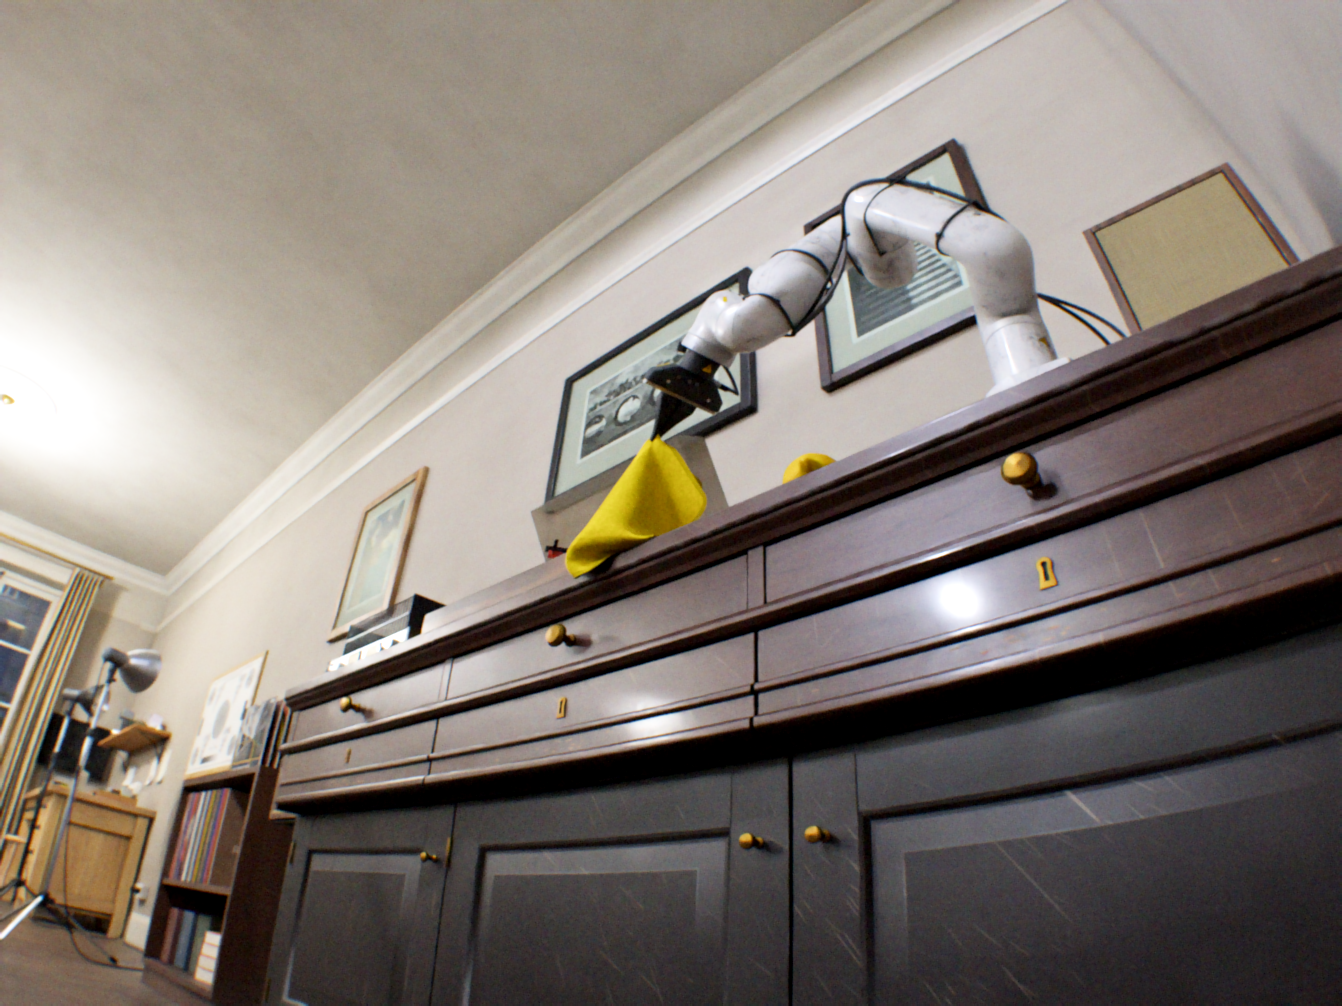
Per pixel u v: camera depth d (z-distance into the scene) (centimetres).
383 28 225.6
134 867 365.0
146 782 424.3
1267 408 56.4
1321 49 50.3
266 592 393.4
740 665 84.4
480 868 107.5
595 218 288.0
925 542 75.4
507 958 94.5
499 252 310.5
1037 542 67.8
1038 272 140.1
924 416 144.8
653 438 118.0
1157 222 84.5
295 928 137.0
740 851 79.3
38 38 214.9
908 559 74.3
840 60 225.3
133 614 582.6
